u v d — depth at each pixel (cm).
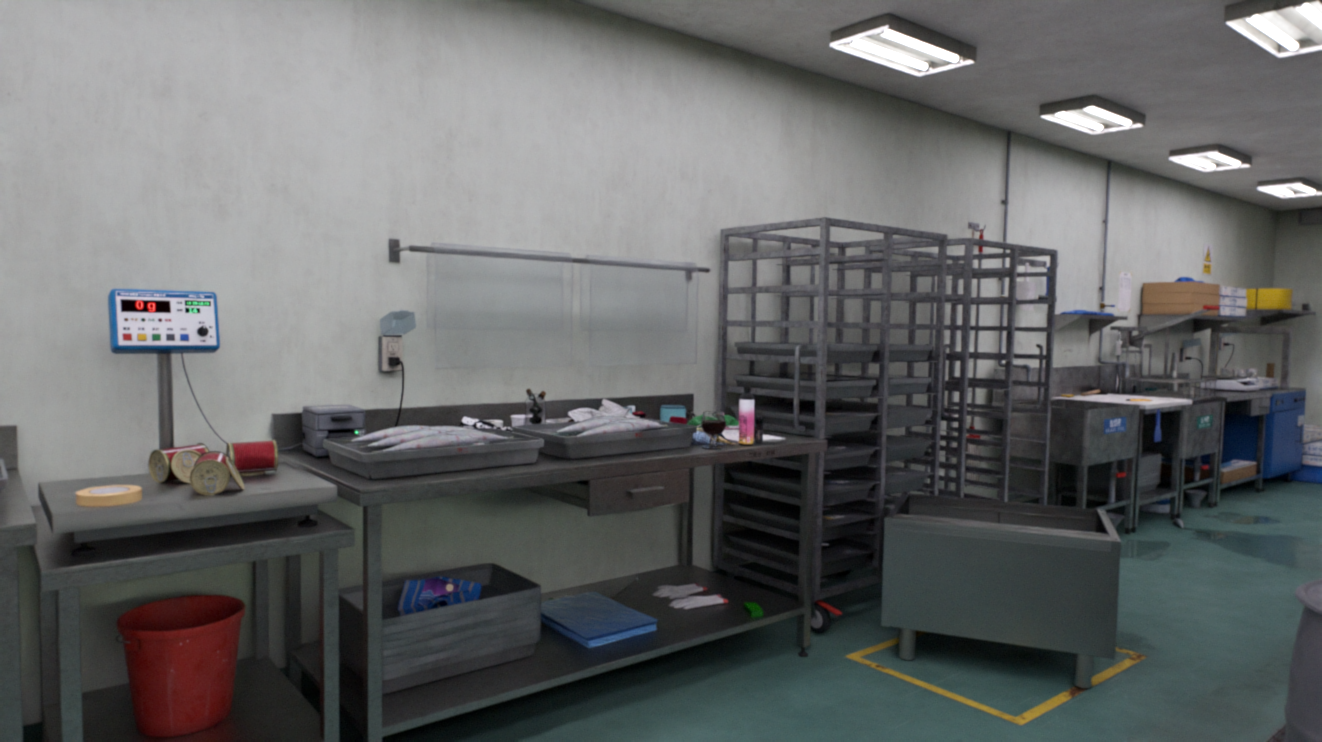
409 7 298.9
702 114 385.7
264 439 277.1
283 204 276.7
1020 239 563.8
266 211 273.6
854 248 457.8
